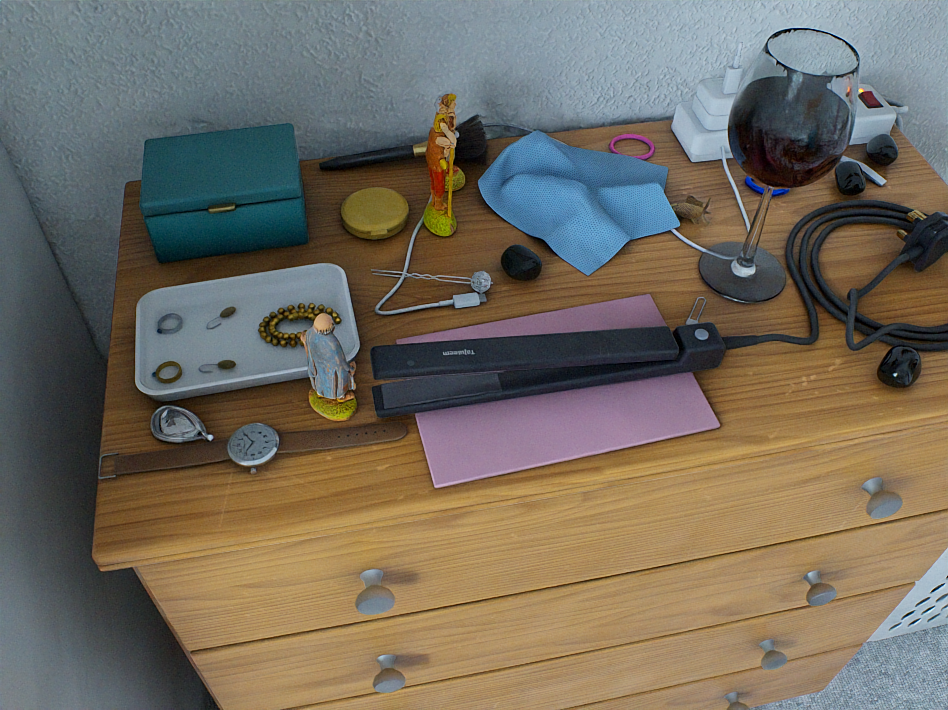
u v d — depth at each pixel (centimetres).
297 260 81.0
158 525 62.8
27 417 79.9
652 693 111.3
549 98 94.7
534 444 67.4
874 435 70.2
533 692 101.7
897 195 88.5
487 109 94.2
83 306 103.2
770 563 87.4
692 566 83.9
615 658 98.7
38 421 82.6
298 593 72.2
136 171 91.0
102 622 92.4
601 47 91.2
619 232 81.8
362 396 70.7
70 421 92.1
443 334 74.6
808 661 115.2
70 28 78.3
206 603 70.4
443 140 76.1
